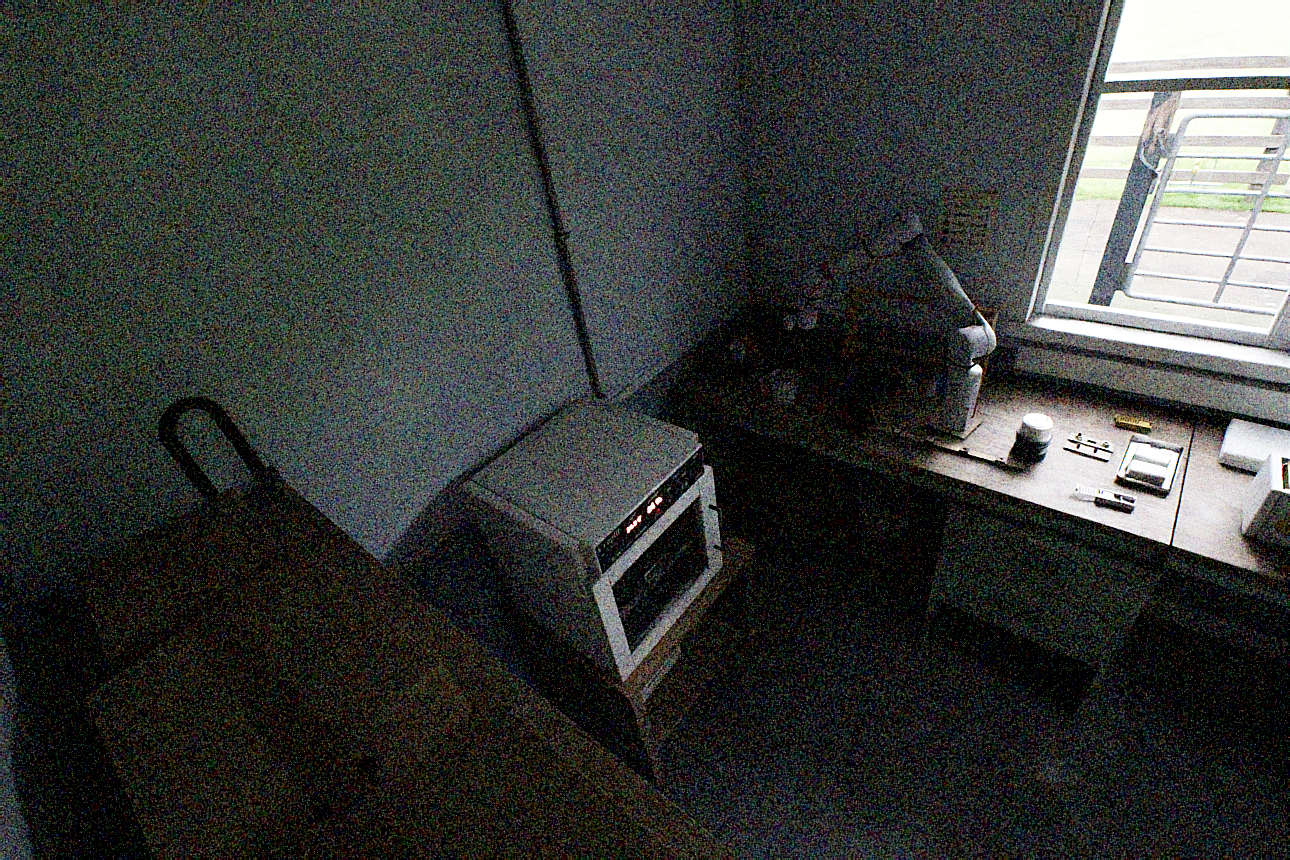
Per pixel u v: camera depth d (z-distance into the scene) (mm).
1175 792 1720
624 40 1632
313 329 1239
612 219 1803
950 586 1929
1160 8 13931
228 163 1043
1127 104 4882
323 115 1134
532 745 501
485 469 1633
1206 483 1515
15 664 804
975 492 1660
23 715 721
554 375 1814
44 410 954
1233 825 1632
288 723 600
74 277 935
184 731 612
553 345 1774
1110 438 1701
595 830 441
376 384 1383
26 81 833
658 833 609
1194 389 1669
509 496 1524
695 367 2396
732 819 1864
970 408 1764
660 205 1949
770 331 2424
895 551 2368
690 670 2128
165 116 960
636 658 1646
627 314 1986
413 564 1611
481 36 1323
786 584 2550
